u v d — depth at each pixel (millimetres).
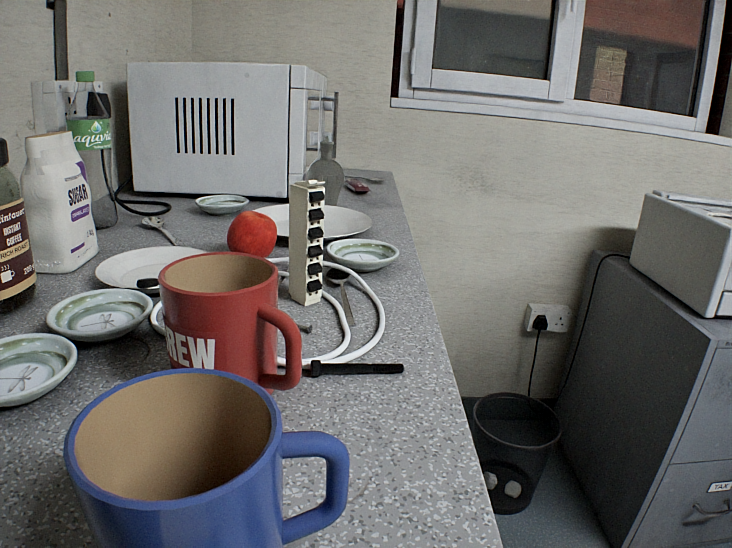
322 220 475
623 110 1495
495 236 1503
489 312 1597
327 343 425
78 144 651
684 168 1417
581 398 1486
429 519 245
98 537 144
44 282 503
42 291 480
